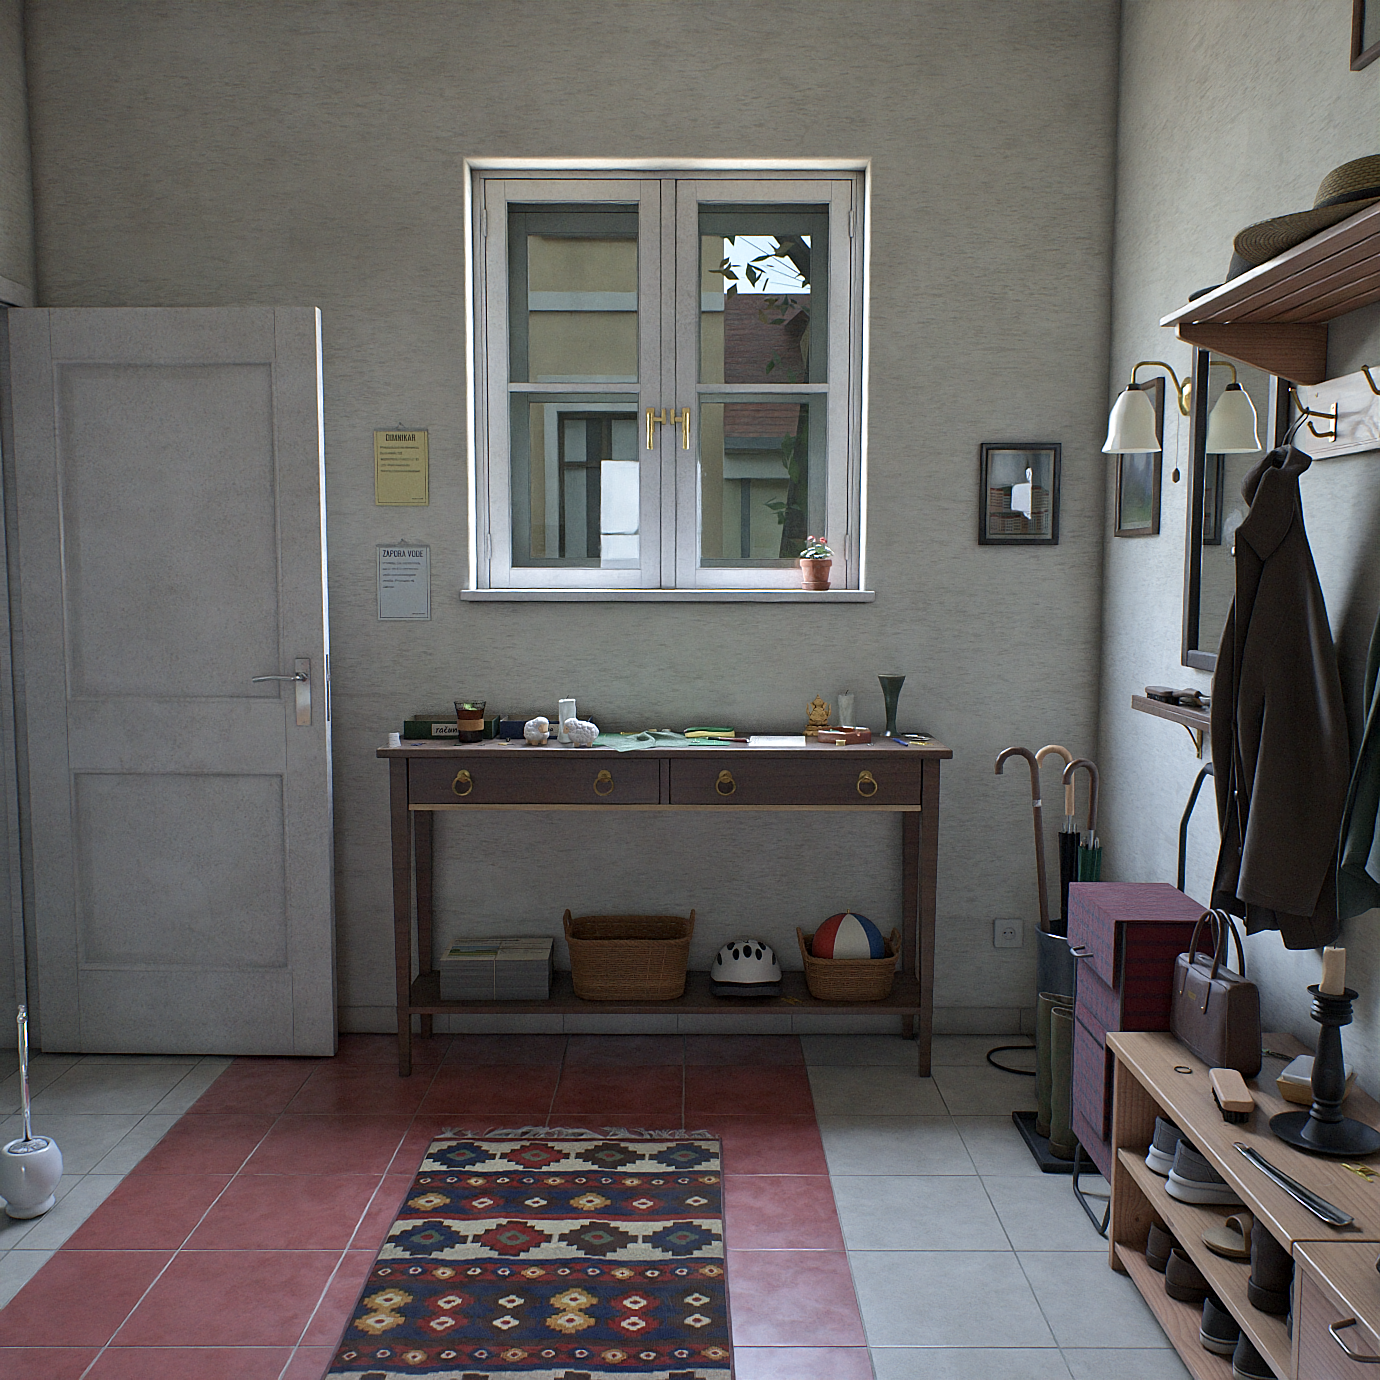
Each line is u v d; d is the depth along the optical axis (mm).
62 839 3651
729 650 3785
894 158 3658
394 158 3659
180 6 3622
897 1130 3222
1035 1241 2692
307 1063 3649
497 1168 3003
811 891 3850
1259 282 2085
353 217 3673
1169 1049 2476
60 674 3609
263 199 3669
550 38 3629
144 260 3684
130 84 3641
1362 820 1939
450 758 3471
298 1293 2495
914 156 3658
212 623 3586
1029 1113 3278
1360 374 2272
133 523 3568
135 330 3515
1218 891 2497
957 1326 2391
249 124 3650
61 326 3521
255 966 3673
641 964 3573
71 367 3541
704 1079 3540
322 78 3639
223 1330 2375
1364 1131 2105
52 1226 2748
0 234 3498
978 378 3714
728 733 3649
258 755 3611
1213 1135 2101
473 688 3795
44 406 3542
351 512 3749
